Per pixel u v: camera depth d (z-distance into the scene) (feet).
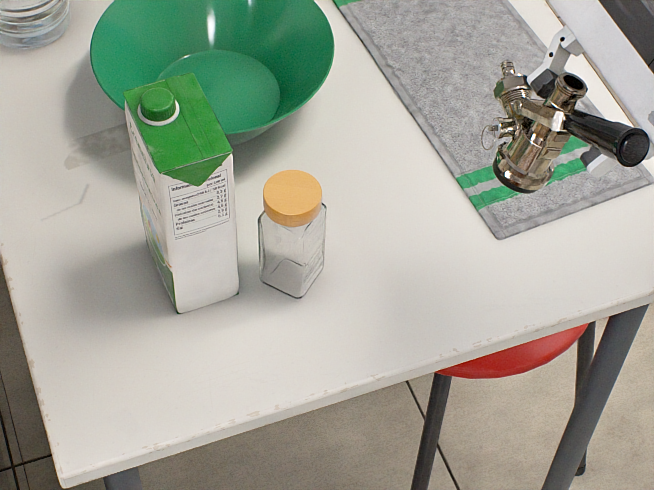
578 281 3.518
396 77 3.980
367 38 4.088
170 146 2.954
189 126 2.993
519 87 2.899
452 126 3.855
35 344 3.336
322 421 5.949
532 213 3.649
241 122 3.836
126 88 3.758
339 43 4.089
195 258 3.224
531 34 4.122
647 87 2.575
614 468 5.840
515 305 3.461
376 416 5.974
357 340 3.374
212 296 3.401
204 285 3.339
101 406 3.225
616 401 6.064
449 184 3.727
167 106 2.977
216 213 3.112
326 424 5.939
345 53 4.061
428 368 3.364
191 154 2.940
